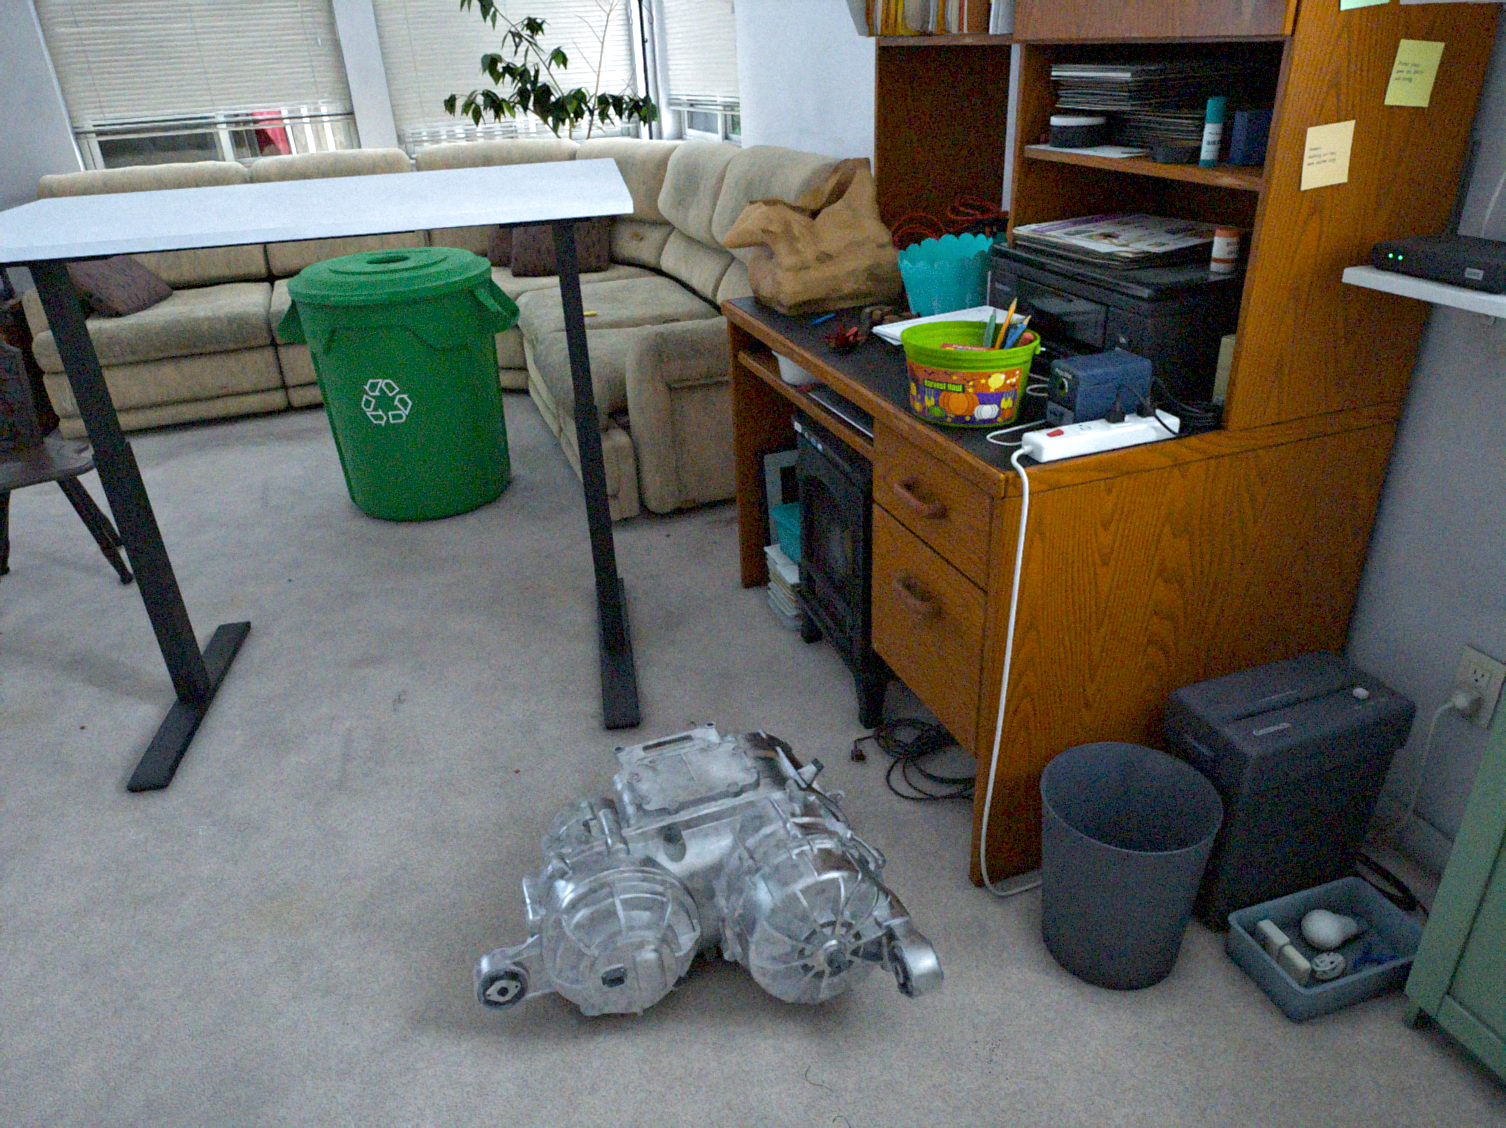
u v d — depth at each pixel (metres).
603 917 1.462
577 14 4.932
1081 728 1.690
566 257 2.065
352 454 3.195
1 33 4.239
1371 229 1.459
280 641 2.636
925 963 1.417
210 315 4.024
